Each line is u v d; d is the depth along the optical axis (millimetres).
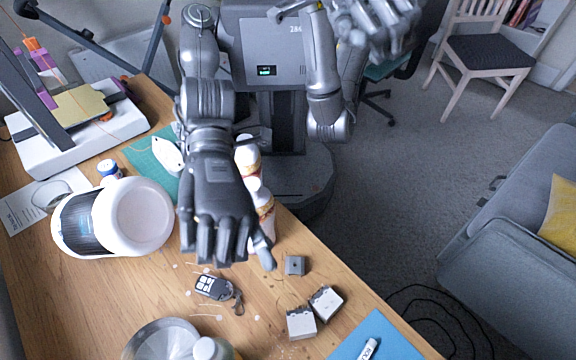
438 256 1370
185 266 660
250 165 596
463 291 1226
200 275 629
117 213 513
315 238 701
